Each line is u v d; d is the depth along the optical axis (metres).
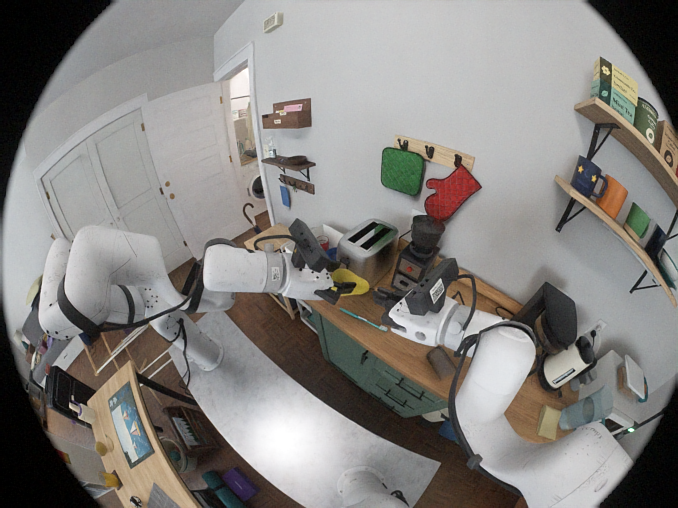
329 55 0.617
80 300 0.077
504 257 0.661
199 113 1.322
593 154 0.218
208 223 2.079
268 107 1.066
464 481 0.629
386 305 0.377
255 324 1.601
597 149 0.192
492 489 0.495
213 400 0.423
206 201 1.931
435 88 0.494
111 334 1.134
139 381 0.549
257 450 0.340
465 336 0.244
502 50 0.253
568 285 0.475
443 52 0.382
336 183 1.082
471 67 0.365
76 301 0.071
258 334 1.534
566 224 0.413
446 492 0.594
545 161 0.382
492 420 0.144
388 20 0.380
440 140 0.608
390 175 0.798
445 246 0.842
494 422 0.145
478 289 0.783
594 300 0.382
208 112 1.394
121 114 0.655
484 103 0.422
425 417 1.029
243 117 2.204
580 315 0.451
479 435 0.136
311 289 0.364
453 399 0.168
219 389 0.455
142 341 1.233
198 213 1.907
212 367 0.496
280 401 0.462
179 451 0.605
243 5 0.504
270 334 1.545
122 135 0.801
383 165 0.791
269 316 1.673
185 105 1.147
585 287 0.410
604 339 0.343
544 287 0.449
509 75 0.301
